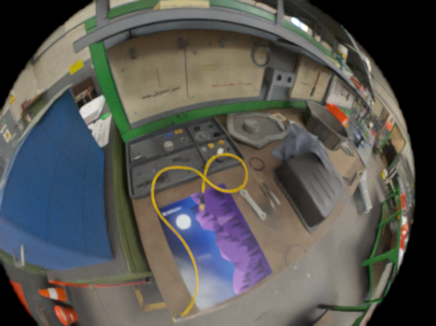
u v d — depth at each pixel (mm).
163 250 335
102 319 684
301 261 1013
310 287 850
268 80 468
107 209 314
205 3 85
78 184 213
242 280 293
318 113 590
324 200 304
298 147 471
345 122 634
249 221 369
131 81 308
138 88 340
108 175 365
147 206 394
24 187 63
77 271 221
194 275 304
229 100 555
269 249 328
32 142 78
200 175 403
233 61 357
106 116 522
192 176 404
